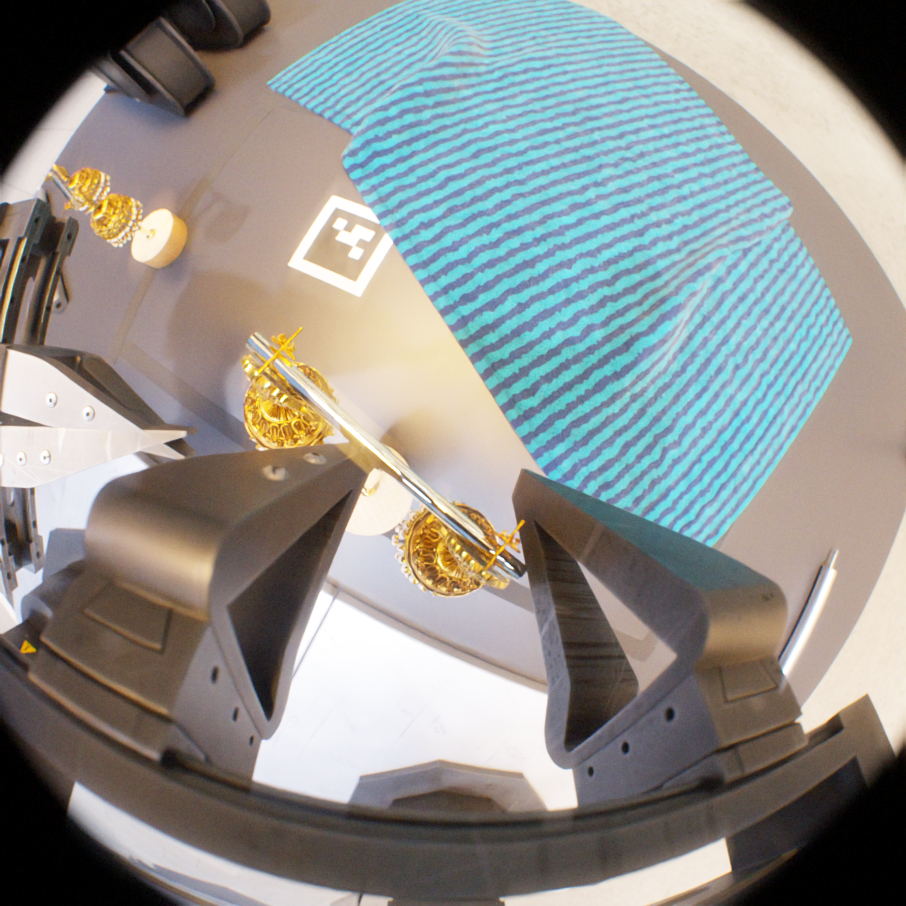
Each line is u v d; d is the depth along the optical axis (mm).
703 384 277
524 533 104
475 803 280
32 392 68
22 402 66
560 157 254
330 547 84
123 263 252
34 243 71
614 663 72
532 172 255
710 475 285
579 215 260
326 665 279
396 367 273
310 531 83
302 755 291
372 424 277
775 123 261
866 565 313
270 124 245
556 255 264
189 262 257
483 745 292
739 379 277
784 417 282
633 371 262
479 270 264
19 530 92
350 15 227
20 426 67
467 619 295
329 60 233
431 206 257
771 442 284
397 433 278
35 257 81
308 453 76
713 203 260
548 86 244
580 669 70
